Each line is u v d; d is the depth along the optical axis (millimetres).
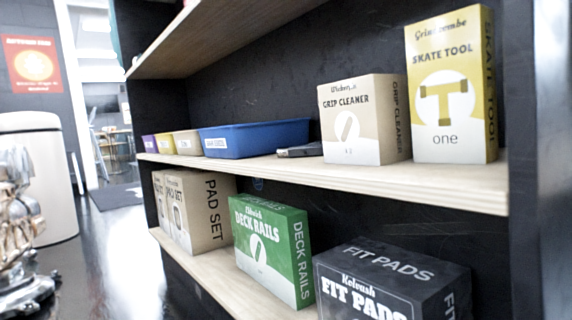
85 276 1310
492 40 345
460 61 340
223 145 681
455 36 340
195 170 1155
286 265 678
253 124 657
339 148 446
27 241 1275
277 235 691
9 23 3411
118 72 8392
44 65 3575
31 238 1314
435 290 405
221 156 704
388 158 404
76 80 3726
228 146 663
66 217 1848
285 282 693
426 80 370
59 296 1163
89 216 2371
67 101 3700
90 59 7095
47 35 3585
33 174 1482
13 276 1096
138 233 1819
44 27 3569
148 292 1117
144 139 1296
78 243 1754
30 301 1013
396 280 439
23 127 1697
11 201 1125
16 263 1169
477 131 338
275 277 728
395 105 410
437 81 361
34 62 3526
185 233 1044
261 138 676
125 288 1166
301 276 674
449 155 363
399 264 484
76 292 1178
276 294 737
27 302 1008
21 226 1229
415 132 389
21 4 3461
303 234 673
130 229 1917
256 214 763
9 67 3415
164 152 1089
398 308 411
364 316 463
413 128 390
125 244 1653
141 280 1217
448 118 358
